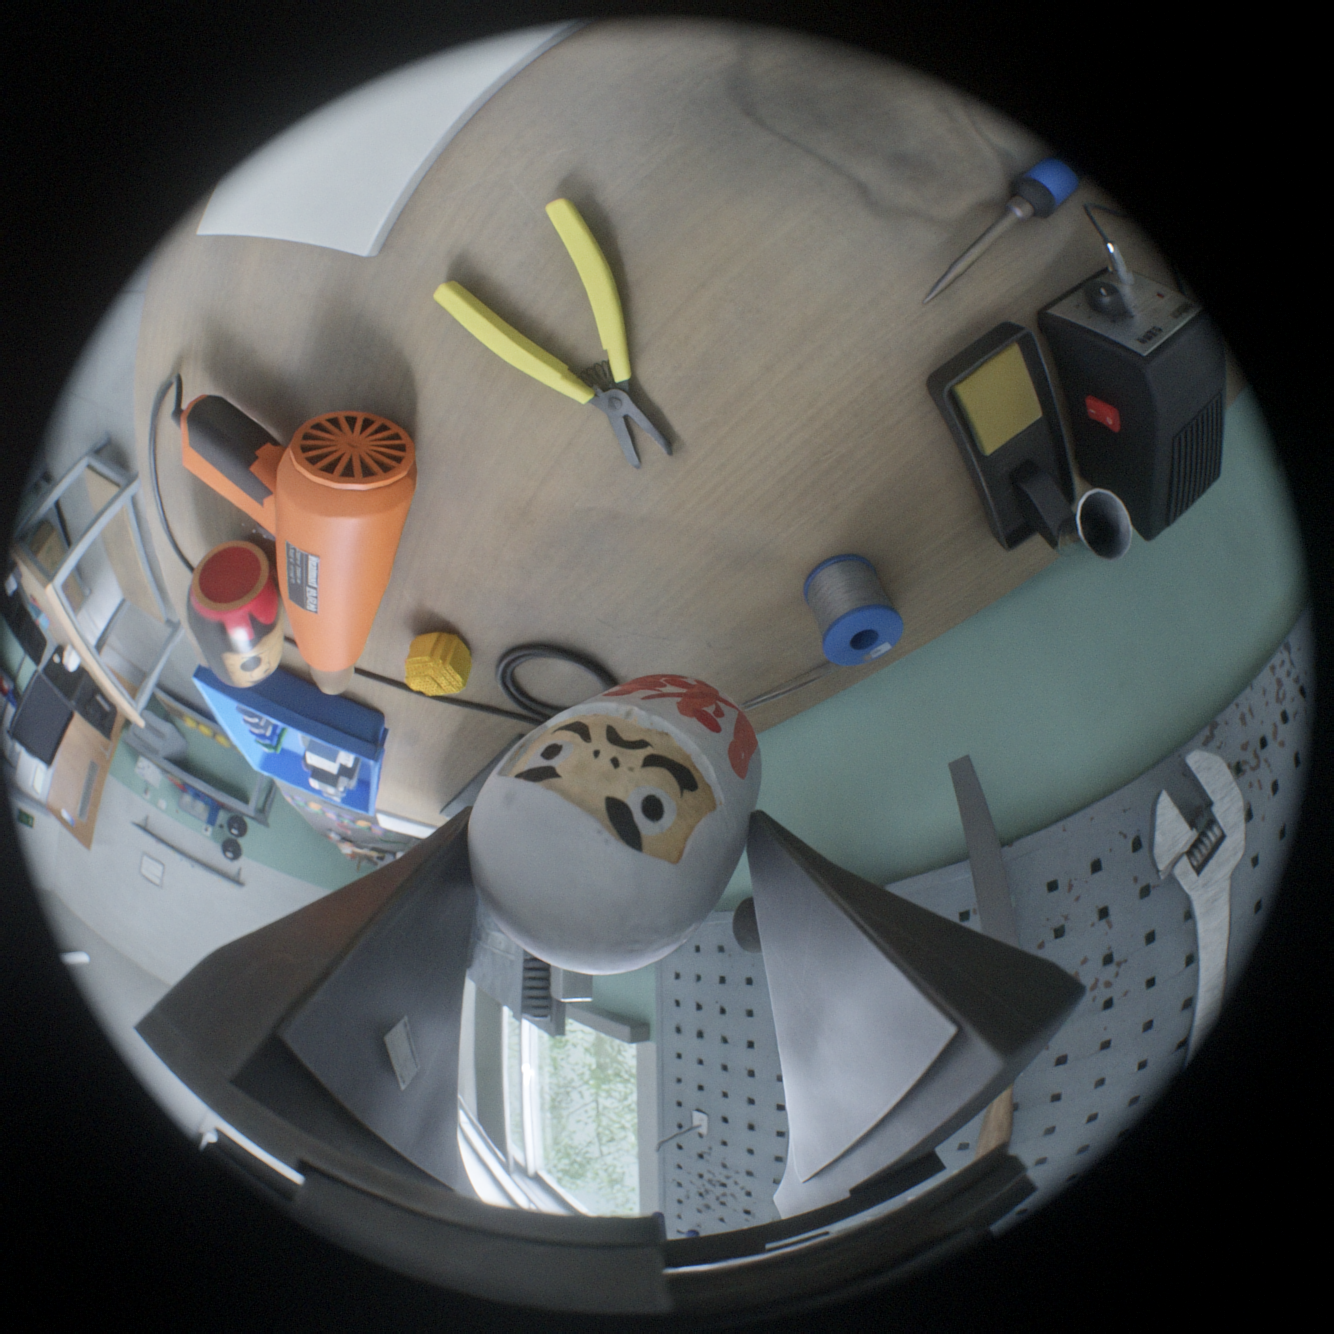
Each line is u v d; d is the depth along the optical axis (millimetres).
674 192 77
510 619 295
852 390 153
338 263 72
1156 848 78
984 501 182
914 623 298
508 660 325
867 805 335
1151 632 141
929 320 111
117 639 1166
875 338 127
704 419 175
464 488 200
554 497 211
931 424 160
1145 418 50
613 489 209
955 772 231
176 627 1038
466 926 68
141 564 651
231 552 173
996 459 162
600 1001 495
